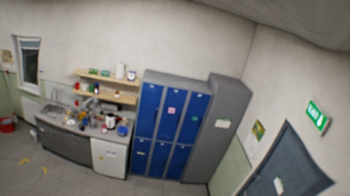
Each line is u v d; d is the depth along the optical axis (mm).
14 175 1854
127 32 2384
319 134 899
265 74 2063
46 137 2453
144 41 2454
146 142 2637
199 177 2974
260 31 2258
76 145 2504
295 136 1321
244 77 2627
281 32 1722
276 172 1454
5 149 2159
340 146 742
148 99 2337
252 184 1814
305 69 1282
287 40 1605
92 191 2353
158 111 2419
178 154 2764
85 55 2481
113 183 2688
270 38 1989
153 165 2857
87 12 2187
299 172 1066
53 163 2463
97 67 2577
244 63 2642
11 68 2372
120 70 2448
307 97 1227
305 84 1277
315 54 1083
